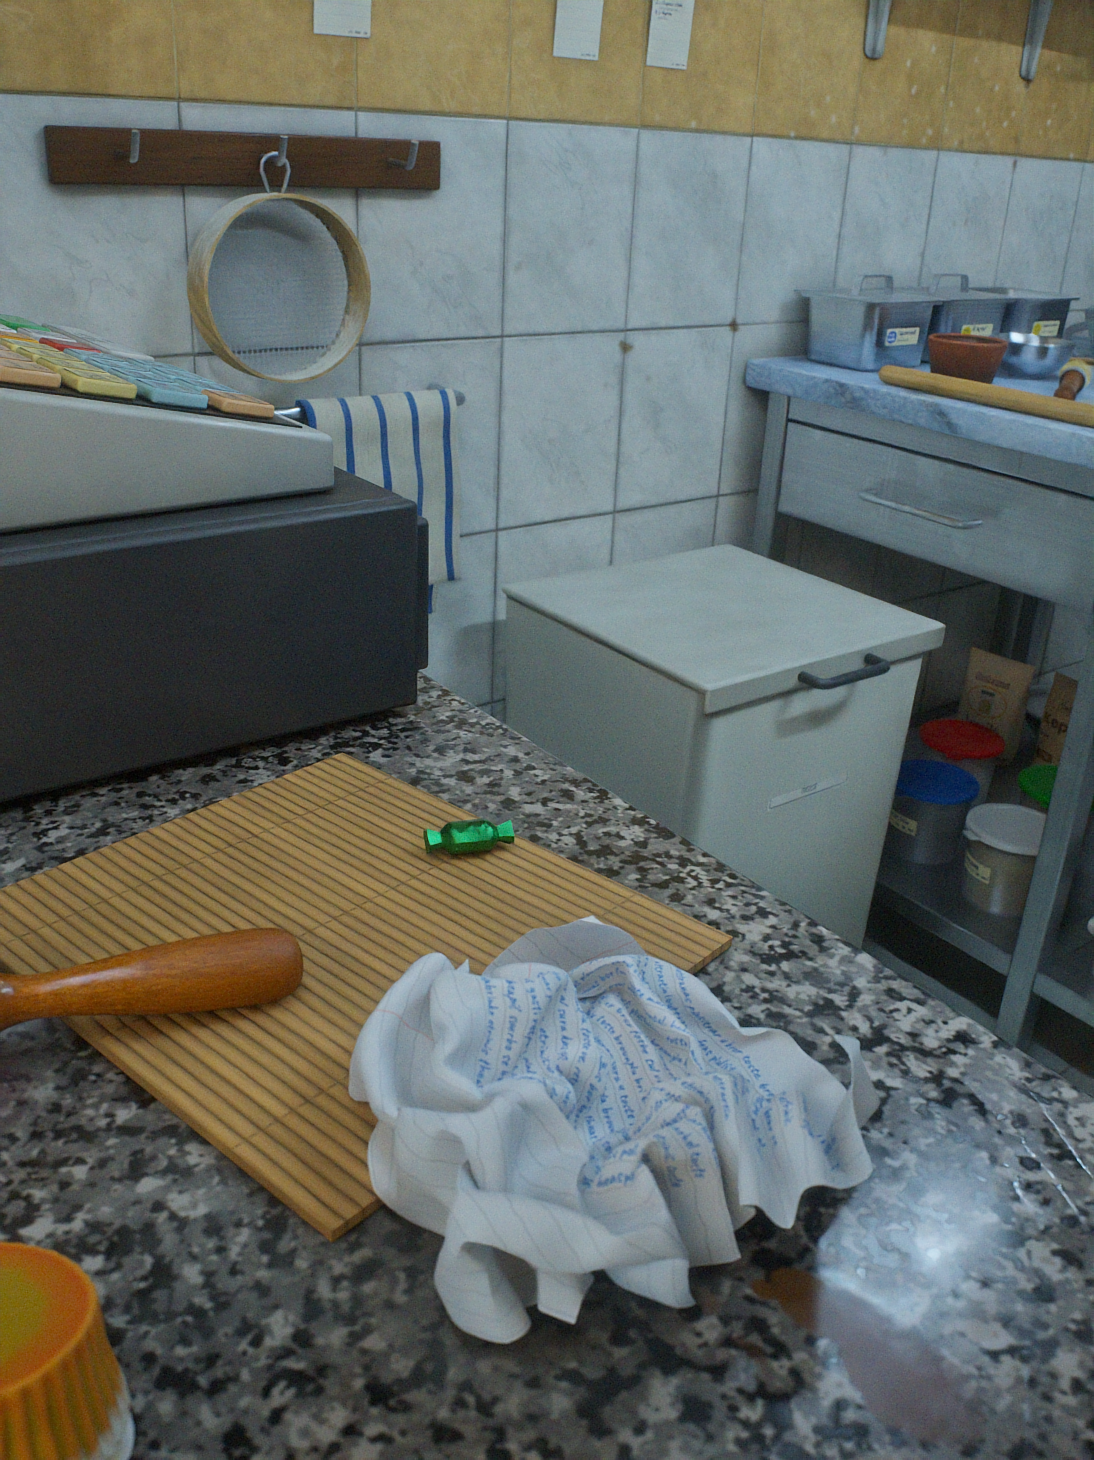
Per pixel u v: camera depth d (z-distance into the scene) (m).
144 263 1.348
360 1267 0.328
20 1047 0.400
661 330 1.805
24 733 0.525
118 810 0.544
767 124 1.782
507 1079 0.346
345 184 1.432
